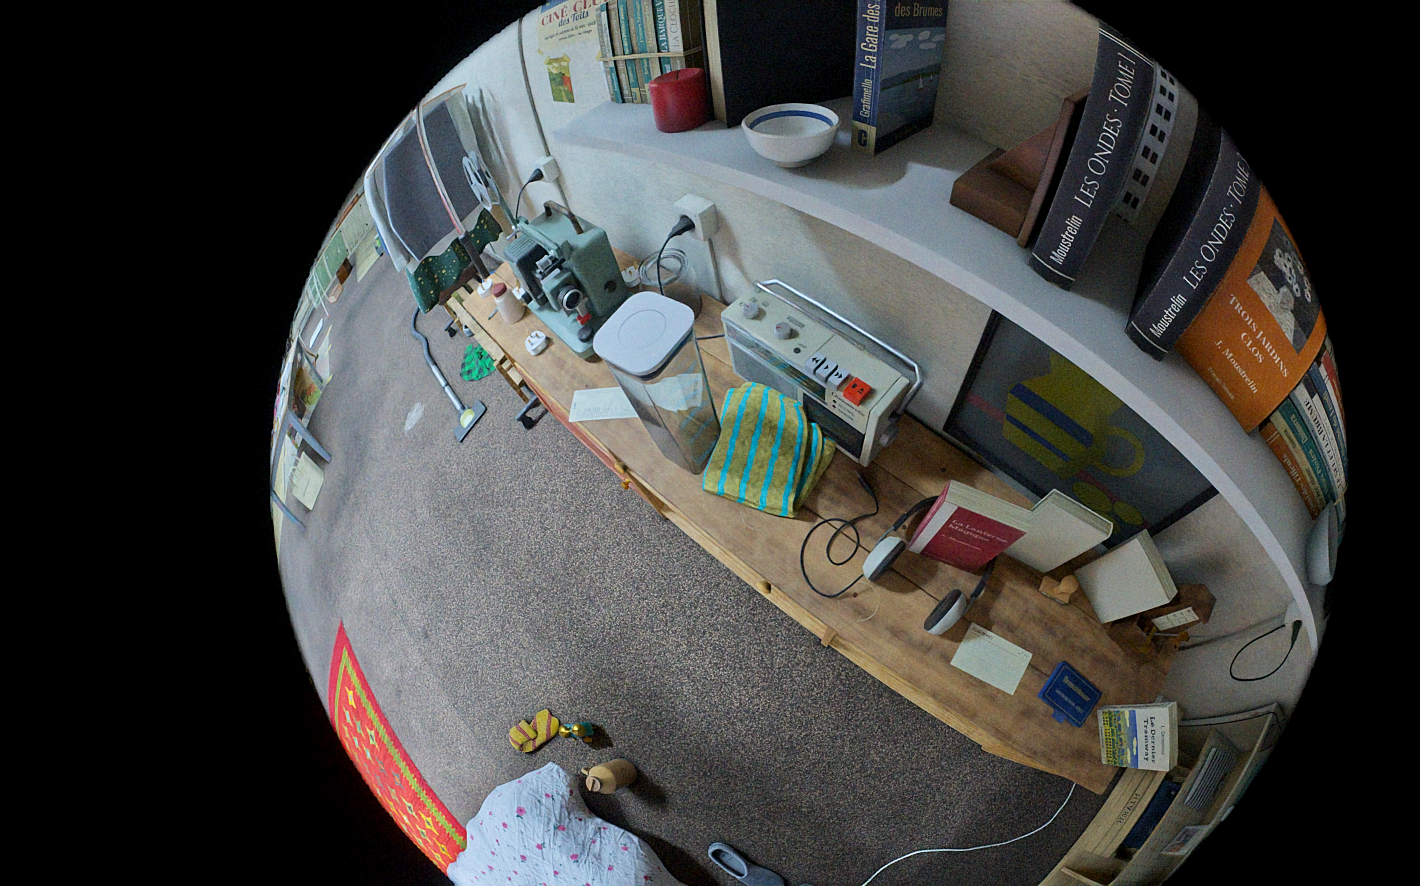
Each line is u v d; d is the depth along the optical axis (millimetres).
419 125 458
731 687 1342
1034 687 677
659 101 321
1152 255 264
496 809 811
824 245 666
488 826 769
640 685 1334
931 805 1184
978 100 330
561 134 393
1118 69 108
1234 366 218
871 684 1346
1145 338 250
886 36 217
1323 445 162
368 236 2807
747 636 1403
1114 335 262
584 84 577
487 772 1148
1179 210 203
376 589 1382
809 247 689
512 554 1483
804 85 351
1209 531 523
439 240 978
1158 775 963
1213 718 816
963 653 703
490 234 1280
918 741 1272
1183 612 547
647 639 1391
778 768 1244
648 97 390
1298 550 198
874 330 759
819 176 317
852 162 327
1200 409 243
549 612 1411
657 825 1146
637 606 1431
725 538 778
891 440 765
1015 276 278
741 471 785
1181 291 201
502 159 1024
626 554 1495
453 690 1263
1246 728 654
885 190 311
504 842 734
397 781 988
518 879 662
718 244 825
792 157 299
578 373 906
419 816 927
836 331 696
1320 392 146
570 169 881
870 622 727
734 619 1422
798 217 646
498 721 1241
